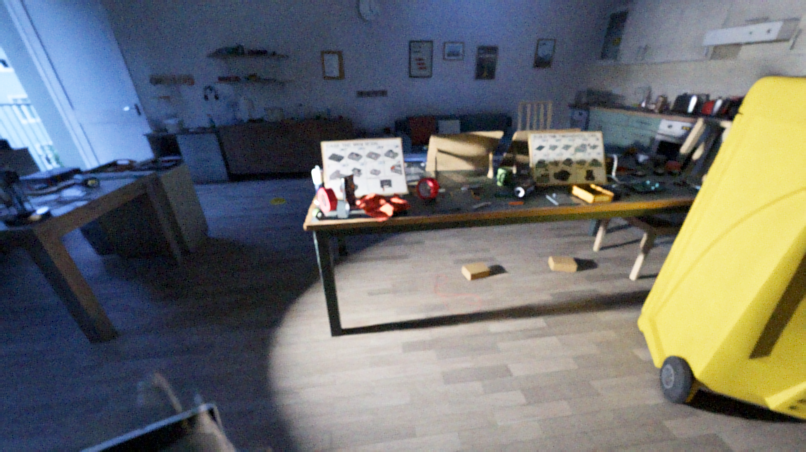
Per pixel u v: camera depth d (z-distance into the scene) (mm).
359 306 1919
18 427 1274
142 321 1829
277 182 4280
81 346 1663
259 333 1727
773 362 1074
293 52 4036
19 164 3060
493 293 2013
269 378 1465
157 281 2194
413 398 1362
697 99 3330
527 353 1573
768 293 982
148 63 3900
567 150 1726
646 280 2114
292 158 4242
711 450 1156
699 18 3140
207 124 4308
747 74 3030
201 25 3788
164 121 3911
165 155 4178
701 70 3434
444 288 2069
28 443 1217
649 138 3520
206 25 3794
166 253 2314
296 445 1194
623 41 4051
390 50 4162
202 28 3802
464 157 1951
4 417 1313
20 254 2575
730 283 1121
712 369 1165
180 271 2305
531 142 1723
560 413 1291
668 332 1469
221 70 4031
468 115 4443
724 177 1243
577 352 1574
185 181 2510
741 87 3085
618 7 4093
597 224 2642
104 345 1666
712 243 1248
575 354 1563
